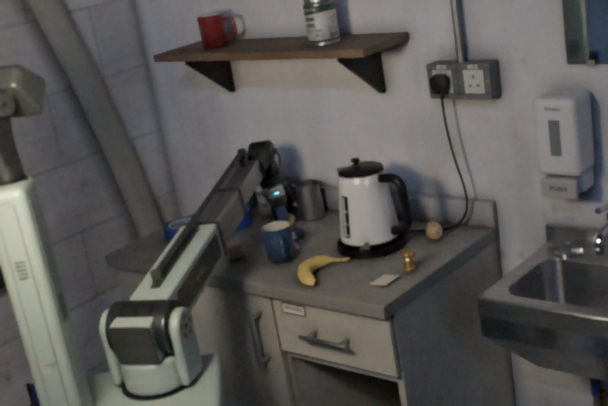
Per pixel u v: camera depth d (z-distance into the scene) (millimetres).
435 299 2339
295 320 2405
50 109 2941
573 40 2211
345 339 2296
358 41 2482
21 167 1795
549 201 2408
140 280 2779
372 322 2234
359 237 2454
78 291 3076
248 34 2871
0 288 2763
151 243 2850
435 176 2608
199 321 2664
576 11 2183
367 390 2770
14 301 1799
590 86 2233
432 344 2345
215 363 2094
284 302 2408
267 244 2514
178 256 2158
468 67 2367
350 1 2589
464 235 2500
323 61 2721
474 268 2466
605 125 2242
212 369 2067
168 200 3330
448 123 2522
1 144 1760
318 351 2390
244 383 2630
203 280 2182
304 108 2829
